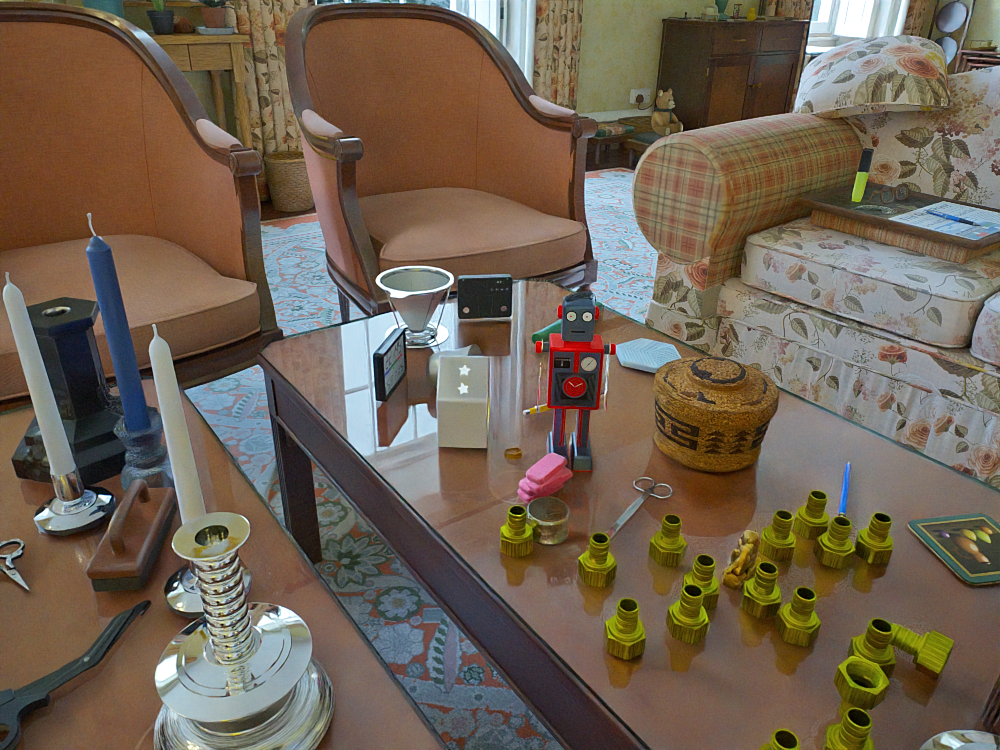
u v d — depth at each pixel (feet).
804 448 3.223
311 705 1.927
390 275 4.091
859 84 6.598
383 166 7.286
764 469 3.078
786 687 2.121
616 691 2.099
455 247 5.809
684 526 2.744
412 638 4.096
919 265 5.351
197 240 5.705
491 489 2.922
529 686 2.450
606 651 2.224
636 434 3.299
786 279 5.810
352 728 1.980
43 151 5.662
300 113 5.965
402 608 4.290
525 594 2.425
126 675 2.117
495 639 2.567
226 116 11.662
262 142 11.605
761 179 5.935
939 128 6.659
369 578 4.499
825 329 5.672
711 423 2.879
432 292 3.858
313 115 5.869
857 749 1.843
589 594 2.430
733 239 6.085
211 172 5.386
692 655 2.216
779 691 2.109
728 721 2.020
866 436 3.319
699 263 6.081
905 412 5.313
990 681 2.153
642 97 16.182
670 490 2.891
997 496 2.942
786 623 2.227
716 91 15.625
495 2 13.865
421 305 3.917
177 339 4.672
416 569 2.990
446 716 3.665
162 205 5.886
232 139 5.115
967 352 5.112
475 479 2.979
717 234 5.907
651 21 15.780
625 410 3.483
